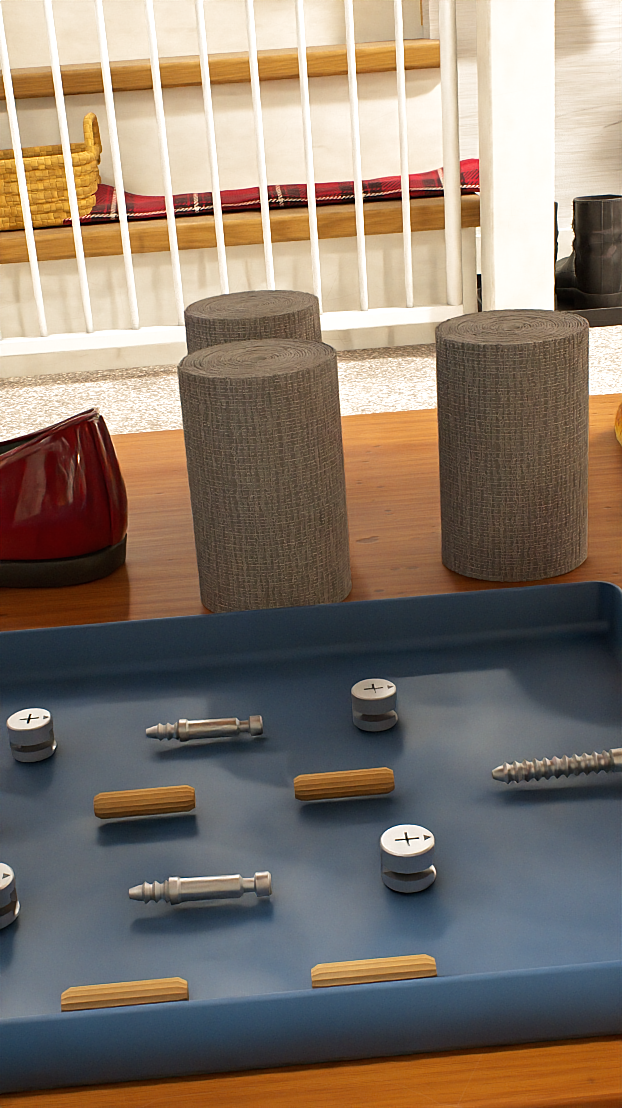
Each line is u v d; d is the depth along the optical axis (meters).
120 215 1.779
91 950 0.350
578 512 0.555
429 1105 0.296
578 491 0.551
